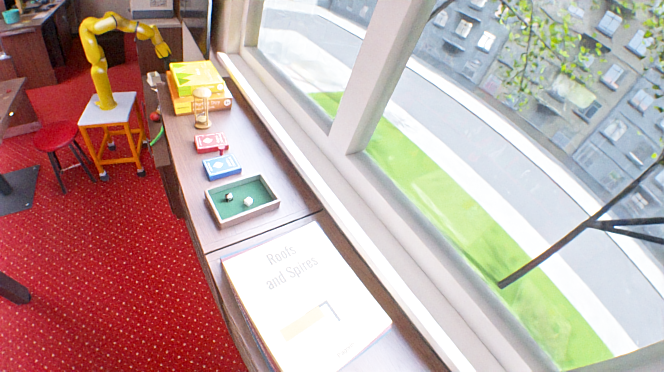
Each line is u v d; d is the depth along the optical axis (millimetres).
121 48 2597
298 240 486
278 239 475
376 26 451
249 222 564
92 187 1489
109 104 1339
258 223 570
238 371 1074
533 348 375
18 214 1115
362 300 432
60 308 923
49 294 938
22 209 1141
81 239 1224
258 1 890
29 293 871
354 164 624
